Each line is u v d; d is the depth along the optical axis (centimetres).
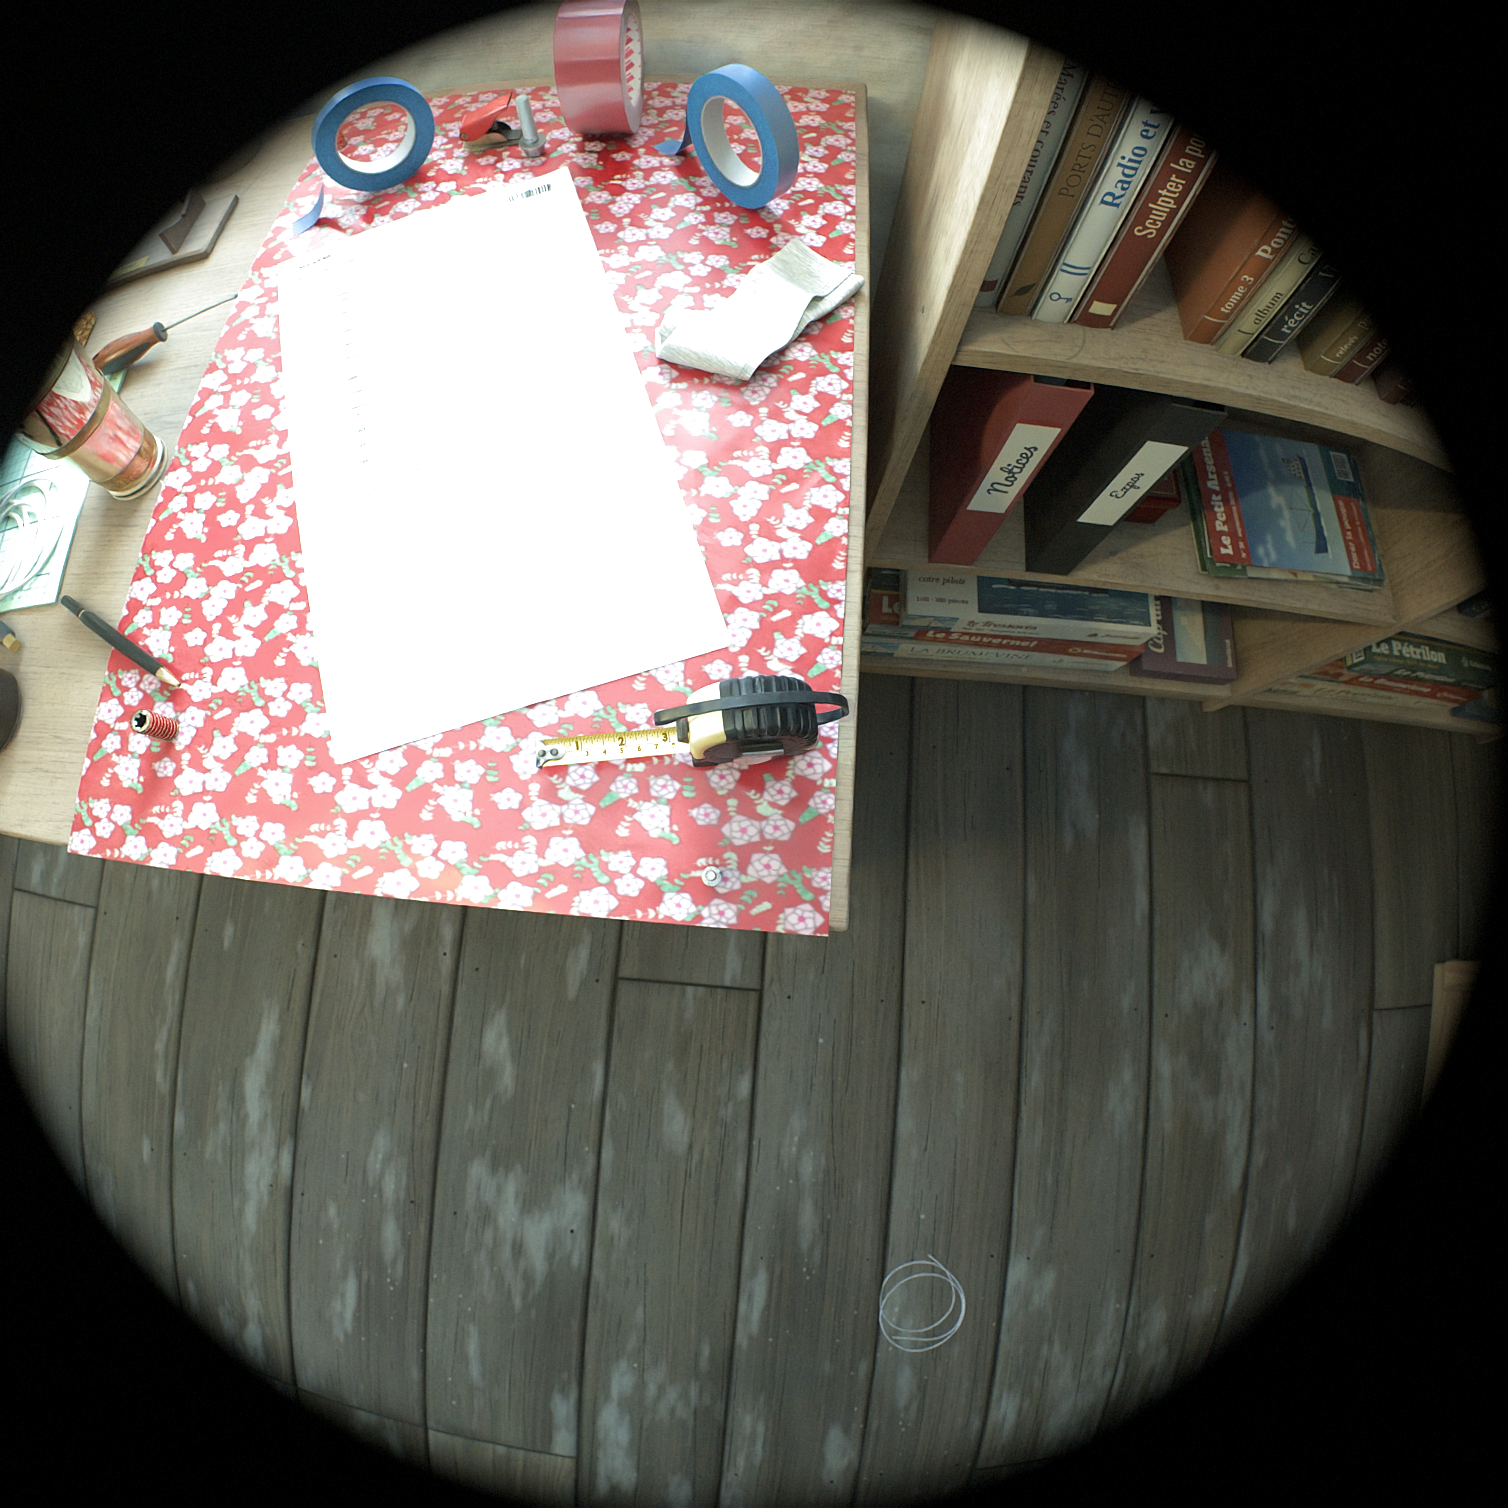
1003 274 47.2
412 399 45.2
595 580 42.2
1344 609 82.2
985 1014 117.0
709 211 48.6
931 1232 109.5
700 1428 102.5
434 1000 118.2
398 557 42.7
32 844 124.2
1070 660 116.0
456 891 38.4
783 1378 104.5
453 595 42.1
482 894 38.4
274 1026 117.2
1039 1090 114.1
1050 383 55.7
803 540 42.7
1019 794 124.8
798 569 42.3
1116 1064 114.7
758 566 42.3
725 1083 115.1
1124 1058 114.9
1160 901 120.5
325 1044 116.5
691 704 33.3
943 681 129.3
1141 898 120.6
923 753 126.5
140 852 39.0
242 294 48.0
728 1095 114.7
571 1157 112.7
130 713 40.8
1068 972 118.2
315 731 40.4
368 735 40.3
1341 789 124.3
